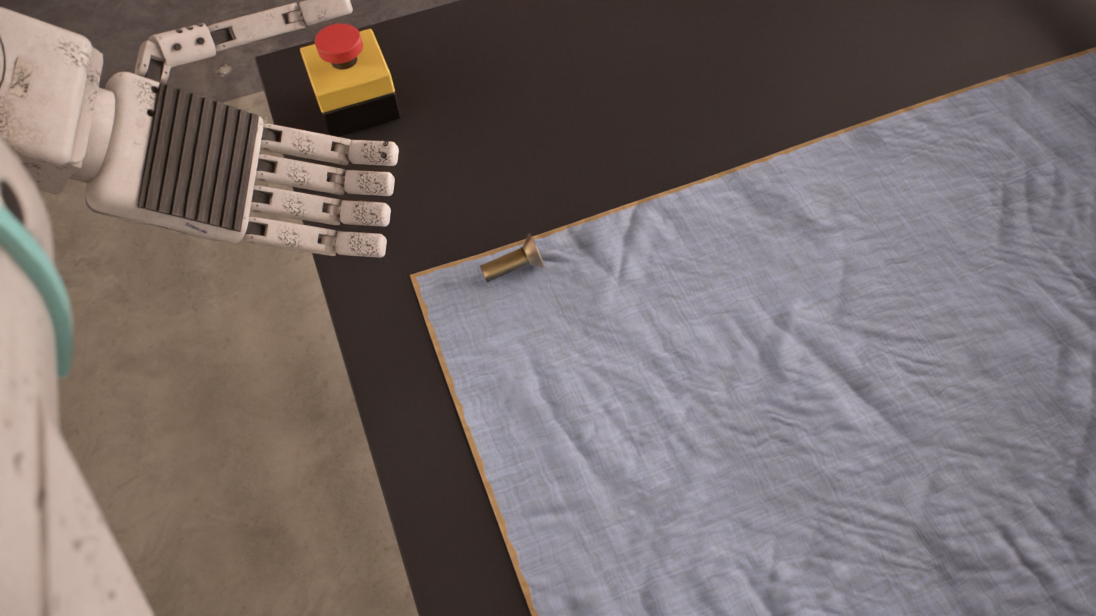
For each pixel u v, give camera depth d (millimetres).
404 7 1996
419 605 565
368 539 1317
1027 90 797
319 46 747
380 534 1320
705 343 664
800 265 700
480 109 810
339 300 698
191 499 1362
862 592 559
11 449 112
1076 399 627
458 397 646
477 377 654
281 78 843
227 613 1264
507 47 856
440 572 576
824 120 787
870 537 578
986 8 862
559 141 785
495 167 770
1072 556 567
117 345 1522
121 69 1914
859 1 875
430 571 577
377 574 1287
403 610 1258
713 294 688
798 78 818
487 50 854
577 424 630
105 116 453
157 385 1476
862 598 557
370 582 1281
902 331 663
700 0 884
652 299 687
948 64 821
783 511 590
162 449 1410
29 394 122
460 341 672
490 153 779
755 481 602
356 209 536
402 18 885
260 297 1567
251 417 1436
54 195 1719
